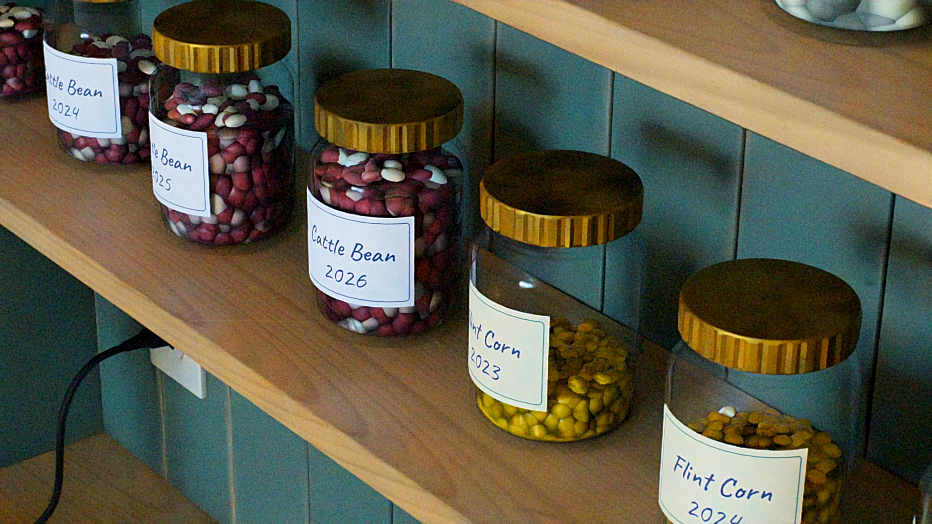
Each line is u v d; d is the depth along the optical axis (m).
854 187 0.976
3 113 1.374
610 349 1.036
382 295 1.088
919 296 0.963
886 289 0.978
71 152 1.300
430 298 1.101
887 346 0.987
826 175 0.987
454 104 1.074
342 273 1.090
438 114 1.063
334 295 1.099
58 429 1.494
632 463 1.011
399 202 1.070
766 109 0.745
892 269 0.971
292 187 1.211
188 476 1.581
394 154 1.092
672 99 1.055
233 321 1.130
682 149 1.059
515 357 0.994
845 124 0.718
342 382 1.075
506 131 1.166
